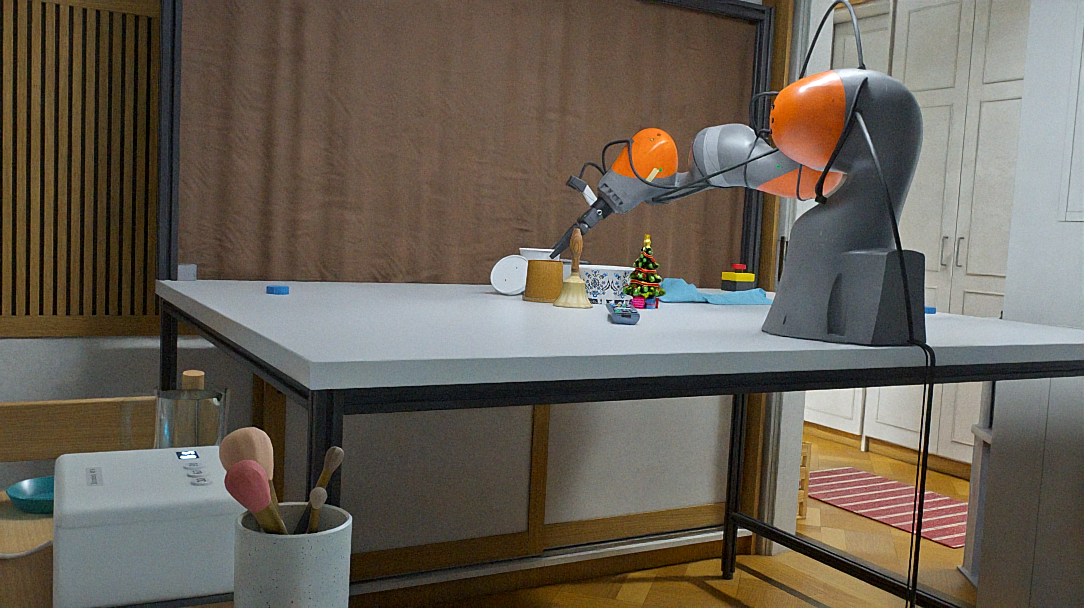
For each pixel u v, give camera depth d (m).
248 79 2.198
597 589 2.862
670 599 2.813
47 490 1.031
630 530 3.055
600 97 2.663
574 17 2.602
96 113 2.196
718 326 1.697
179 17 2.069
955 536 3.549
